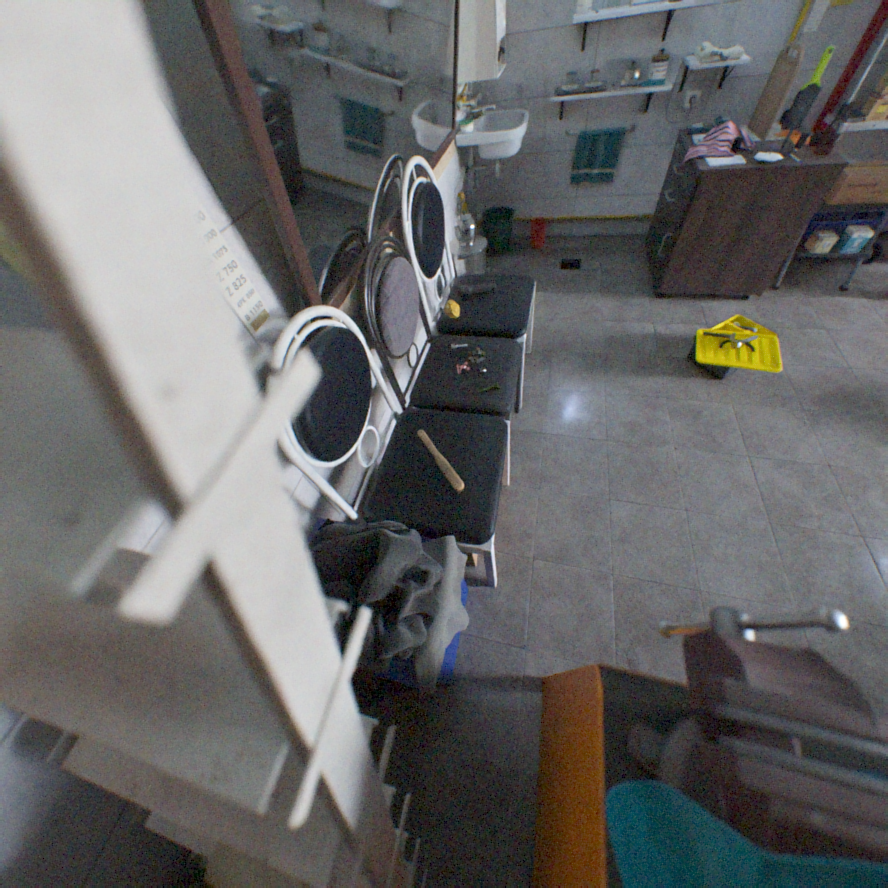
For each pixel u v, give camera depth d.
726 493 1.401
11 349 0.230
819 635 1.096
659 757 0.376
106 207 0.105
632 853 0.345
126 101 0.107
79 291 0.102
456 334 1.494
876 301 1.955
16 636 0.325
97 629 0.321
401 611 0.723
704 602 1.185
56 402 0.190
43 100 0.090
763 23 1.777
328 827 0.373
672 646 1.123
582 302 2.261
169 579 0.132
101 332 0.107
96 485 0.151
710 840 0.298
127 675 0.295
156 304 0.121
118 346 0.112
